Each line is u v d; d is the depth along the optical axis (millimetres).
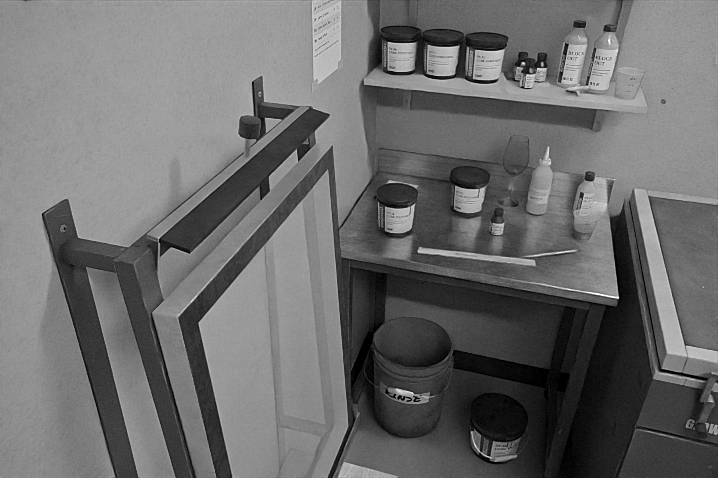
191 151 995
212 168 1072
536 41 1879
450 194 2081
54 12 675
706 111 1842
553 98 1714
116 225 839
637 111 1669
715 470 1371
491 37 1798
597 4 1784
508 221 1925
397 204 1762
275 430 1079
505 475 2157
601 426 1743
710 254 1648
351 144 1905
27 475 757
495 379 2566
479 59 1783
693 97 1833
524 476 2156
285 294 1057
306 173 1095
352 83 1806
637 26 1782
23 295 699
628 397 1482
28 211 685
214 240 1124
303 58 1399
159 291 758
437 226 1888
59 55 692
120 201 839
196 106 987
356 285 2293
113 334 875
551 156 2042
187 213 784
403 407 2200
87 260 731
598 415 1812
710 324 1372
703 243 1693
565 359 2432
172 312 743
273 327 1021
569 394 1822
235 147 1143
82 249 727
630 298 1646
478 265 1703
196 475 890
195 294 774
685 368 1271
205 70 996
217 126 1064
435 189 2112
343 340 1431
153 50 855
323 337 1286
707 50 1763
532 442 2285
